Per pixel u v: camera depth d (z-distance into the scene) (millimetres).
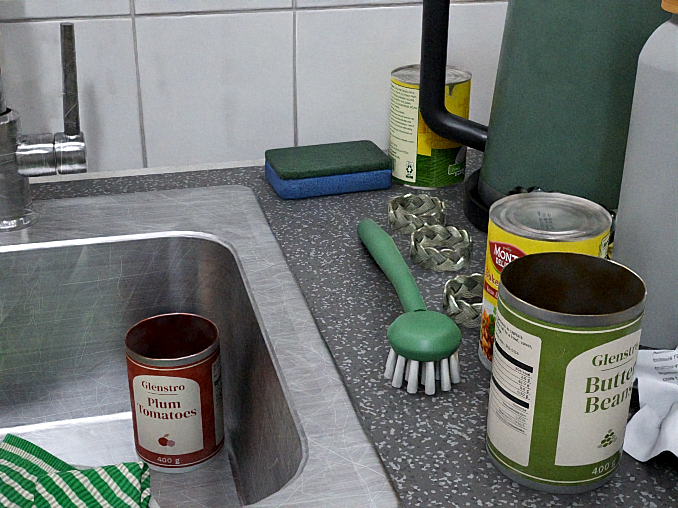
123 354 850
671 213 617
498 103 812
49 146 813
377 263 724
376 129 1004
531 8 758
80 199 883
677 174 606
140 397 774
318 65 960
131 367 769
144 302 838
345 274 757
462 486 525
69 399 852
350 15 947
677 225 619
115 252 816
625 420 520
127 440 837
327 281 746
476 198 856
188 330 822
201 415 782
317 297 722
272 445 652
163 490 777
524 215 610
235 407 809
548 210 618
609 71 747
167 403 767
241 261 772
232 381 821
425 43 832
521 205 625
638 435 559
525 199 633
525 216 609
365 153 930
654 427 552
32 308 815
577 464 511
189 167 965
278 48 943
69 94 807
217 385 791
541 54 760
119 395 863
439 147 905
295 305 702
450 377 617
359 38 959
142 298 836
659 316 647
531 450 513
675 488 525
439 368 617
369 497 512
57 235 815
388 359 629
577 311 553
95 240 810
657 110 600
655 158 611
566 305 553
